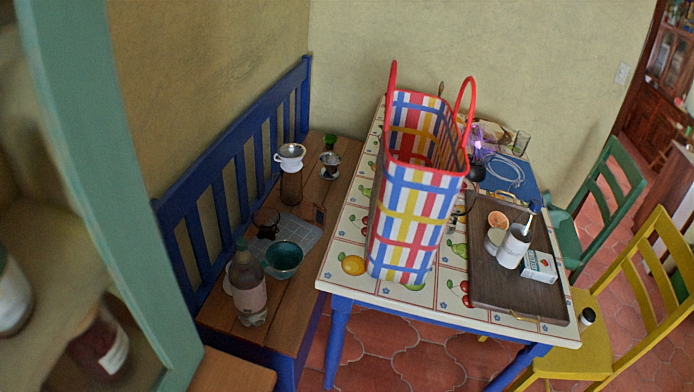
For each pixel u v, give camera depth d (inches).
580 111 59.12
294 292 46.18
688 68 101.35
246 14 40.93
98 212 10.49
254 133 50.74
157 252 14.73
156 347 16.07
